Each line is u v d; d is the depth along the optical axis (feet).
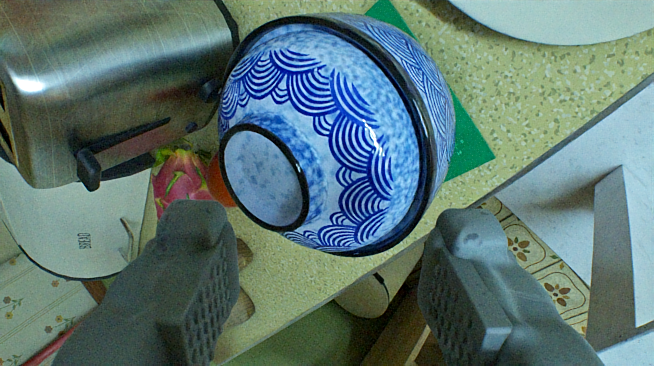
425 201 0.594
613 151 3.050
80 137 0.820
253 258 1.593
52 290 3.188
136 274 0.250
